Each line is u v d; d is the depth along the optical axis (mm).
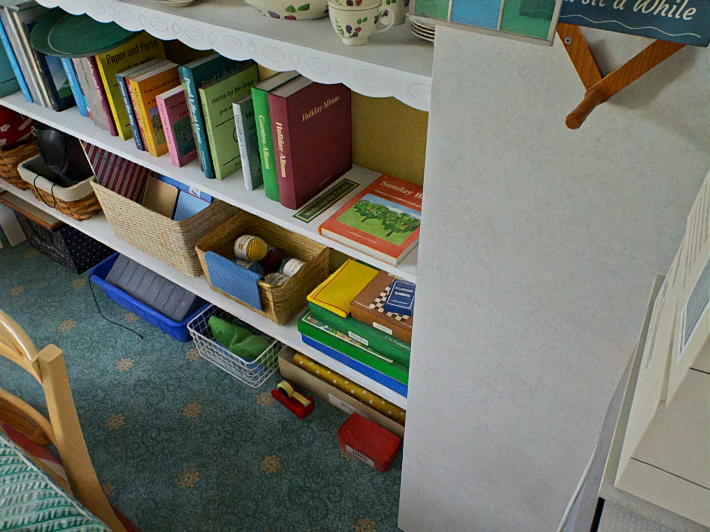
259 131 1192
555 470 1006
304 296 1568
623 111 612
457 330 956
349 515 1543
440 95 731
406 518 1456
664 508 431
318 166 1270
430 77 812
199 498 1588
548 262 774
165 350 2003
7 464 825
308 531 1513
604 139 640
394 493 1588
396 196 1253
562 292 788
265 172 1254
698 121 576
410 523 1459
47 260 2394
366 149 1375
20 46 1568
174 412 1805
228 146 1337
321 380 1769
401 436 1671
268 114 1150
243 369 1928
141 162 1449
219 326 1960
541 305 822
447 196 813
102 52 1324
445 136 760
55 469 1649
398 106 1252
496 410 1011
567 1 535
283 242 1710
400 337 1303
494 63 666
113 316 2135
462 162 767
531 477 1058
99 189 1708
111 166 1771
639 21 510
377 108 1289
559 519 1078
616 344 783
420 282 944
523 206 749
